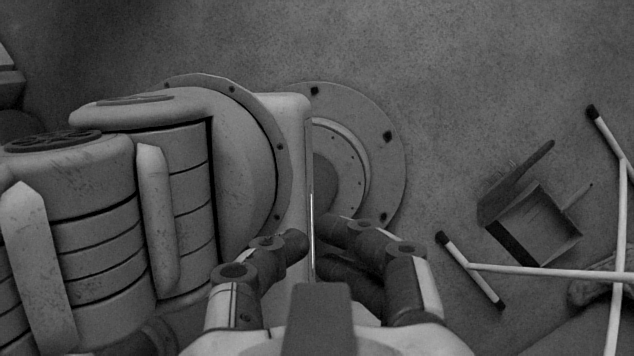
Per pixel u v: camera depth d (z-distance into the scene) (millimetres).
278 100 359
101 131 237
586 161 1093
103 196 200
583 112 1063
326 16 1150
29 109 1450
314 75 1200
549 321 1237
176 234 266
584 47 1017
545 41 1040
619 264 762
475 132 1146
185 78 363
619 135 1051
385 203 1203
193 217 276
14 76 1365
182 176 264
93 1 1280
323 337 77
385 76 1160
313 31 1168
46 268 171
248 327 133
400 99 1168
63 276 188
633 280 635
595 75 1029
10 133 1243
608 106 1040
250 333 105
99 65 1334
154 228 240
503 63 1082
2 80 1296
